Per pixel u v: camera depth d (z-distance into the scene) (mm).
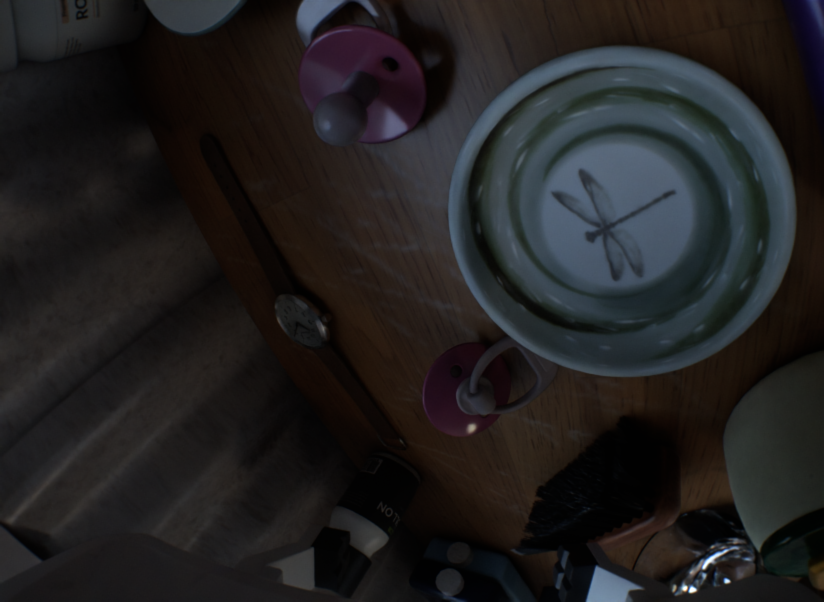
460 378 147
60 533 132
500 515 245
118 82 190
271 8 114
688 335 92
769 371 97
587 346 112
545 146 93
